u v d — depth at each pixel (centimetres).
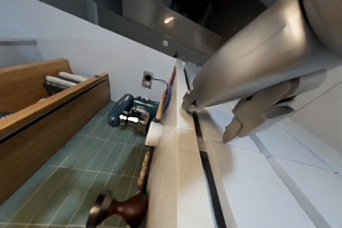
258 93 6.7
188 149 13.6
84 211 42.5
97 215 17.5
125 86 88.7
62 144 56.4
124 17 174.8
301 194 17.0
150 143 32.2
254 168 17.0
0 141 31.7
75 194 45.1
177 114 19.0
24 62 66.3
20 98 55.6
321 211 15.2
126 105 66.9
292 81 5.1
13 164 37.2
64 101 49.9
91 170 53.4
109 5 191.7
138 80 84.8
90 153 59.0
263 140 25.8
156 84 86.8
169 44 188.3
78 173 50.7
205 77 7.7
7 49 58.0
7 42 57.3
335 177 24.6
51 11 58.5
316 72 5.0
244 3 162.2
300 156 26.5
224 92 6.7
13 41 59.4
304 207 16.4
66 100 50.8
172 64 75.9
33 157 43.3
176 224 7.9
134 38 183.6
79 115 62.9
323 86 58.4
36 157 44.5
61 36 66.2
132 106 75.5
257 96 6.8
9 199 38.4
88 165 54.5
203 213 8.9
